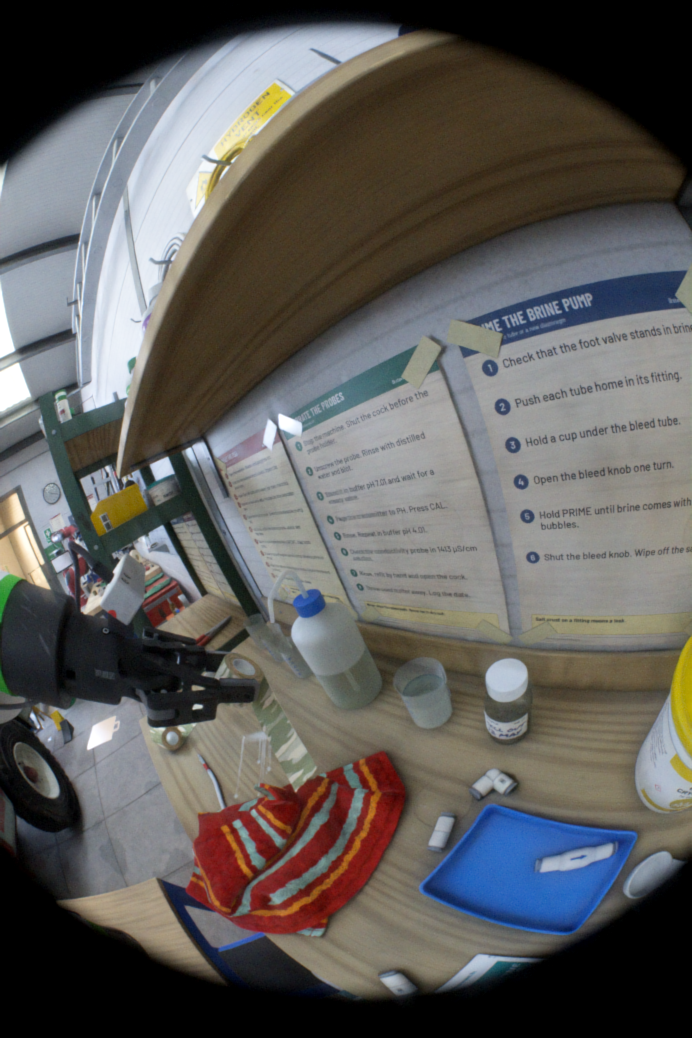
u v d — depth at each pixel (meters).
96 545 0.467
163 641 0.255
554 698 0.232
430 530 0.283
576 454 0.168
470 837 0.133
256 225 0.081
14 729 0.625
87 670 0.144
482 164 0.057
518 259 0.131
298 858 0.139
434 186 0.076
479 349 0.181
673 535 0.130
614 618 0.184
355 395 0.269
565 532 0.195
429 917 0.065
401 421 0.251
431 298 0.185
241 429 0.419
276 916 0.075
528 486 0.203
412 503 0.283
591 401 0.146
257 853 0.142
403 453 0.265
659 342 0.093
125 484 1.027
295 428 0.339
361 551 0.362
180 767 0.290
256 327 0.185
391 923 0.066
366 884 0.115
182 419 0.331
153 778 1.019
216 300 0.127
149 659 0.190
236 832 0.167
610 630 0.189
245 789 0.249
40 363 1.608
